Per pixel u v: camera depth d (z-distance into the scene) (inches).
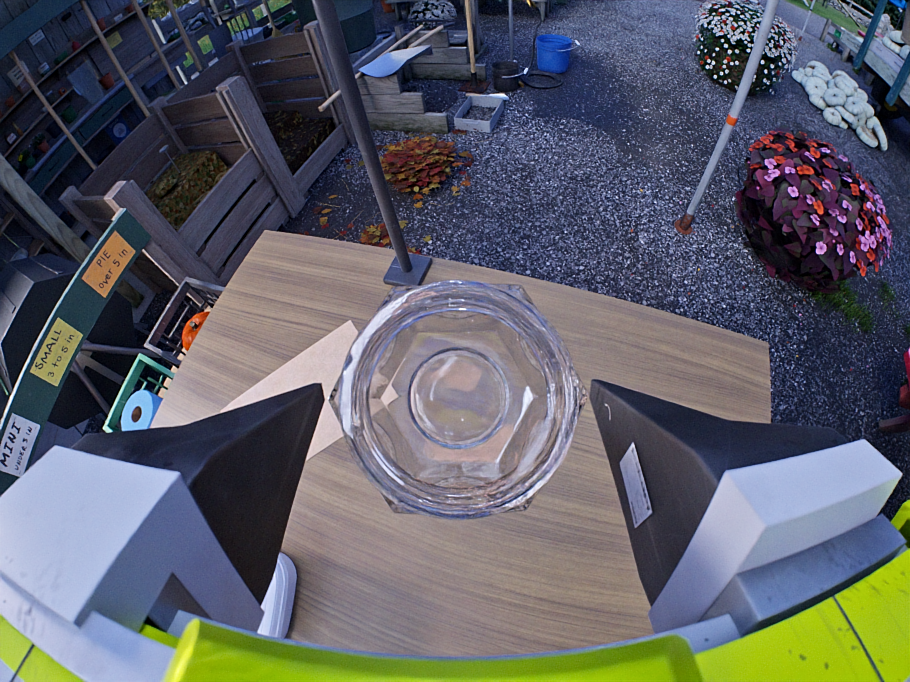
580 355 19.54
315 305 22.65
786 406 48.51
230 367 21.24
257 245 25.93
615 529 15.43
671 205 69.39
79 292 24.57
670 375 18.50
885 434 42.15
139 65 86.99
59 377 23.65
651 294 60.08
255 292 23.76
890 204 68.70
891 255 59.80
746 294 58.57
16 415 19.00
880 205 37.03
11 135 55.77
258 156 61.42
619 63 104.37
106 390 40.78
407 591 15.03
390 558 15.79
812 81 94.37
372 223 73.59
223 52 71.77
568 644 13.25
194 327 35.37
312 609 14.75
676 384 18.24
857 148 82.34
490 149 81.82
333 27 9.69
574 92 93.70
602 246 65.70
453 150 76.90
